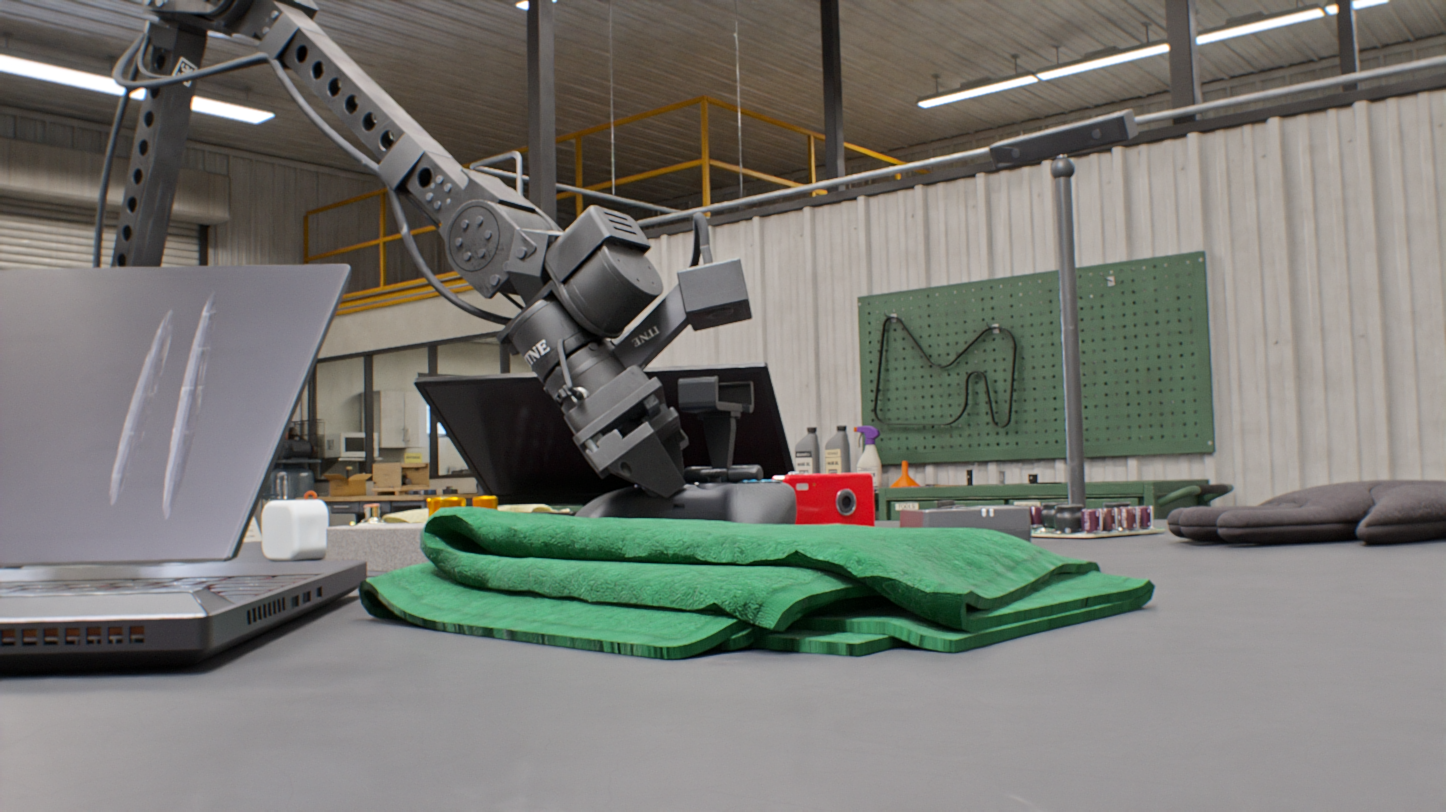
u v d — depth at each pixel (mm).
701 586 412
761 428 1270
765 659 377
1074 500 1340
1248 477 3979
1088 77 11238
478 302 11359
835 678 337
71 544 397
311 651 420
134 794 221
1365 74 3726
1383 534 789
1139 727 259
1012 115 12430
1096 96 11819
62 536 401
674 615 414
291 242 13218
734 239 5381
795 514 846
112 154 1150
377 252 14065
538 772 235
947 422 4645
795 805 206
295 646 435
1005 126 12789
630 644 393
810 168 10761
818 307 5087
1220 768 220
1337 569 628
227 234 12651
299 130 12227
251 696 329
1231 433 4016
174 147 1153
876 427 4844
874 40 10193
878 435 4636
